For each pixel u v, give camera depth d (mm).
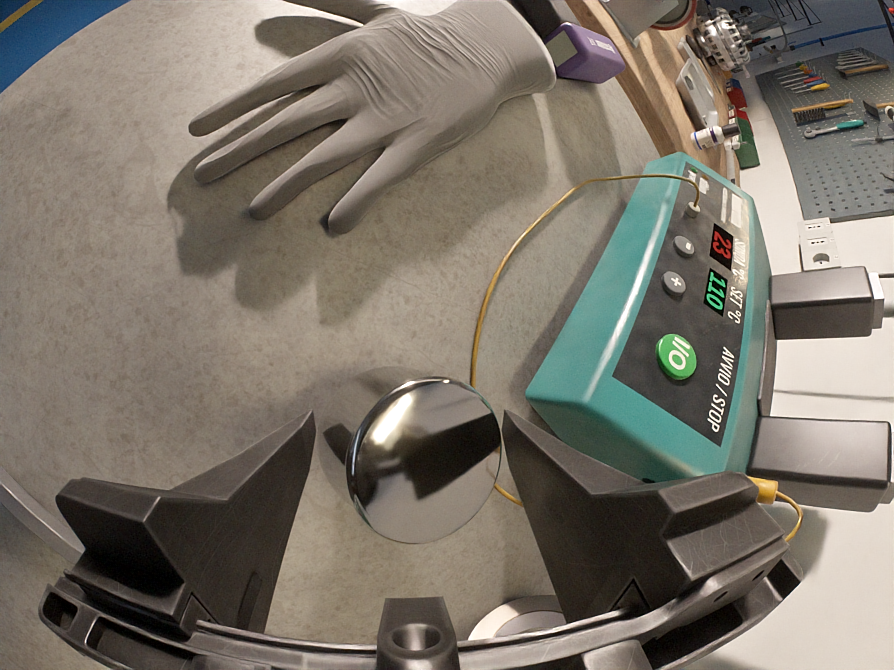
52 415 81
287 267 144
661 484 62
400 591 167
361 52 144
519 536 218
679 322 190
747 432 186
